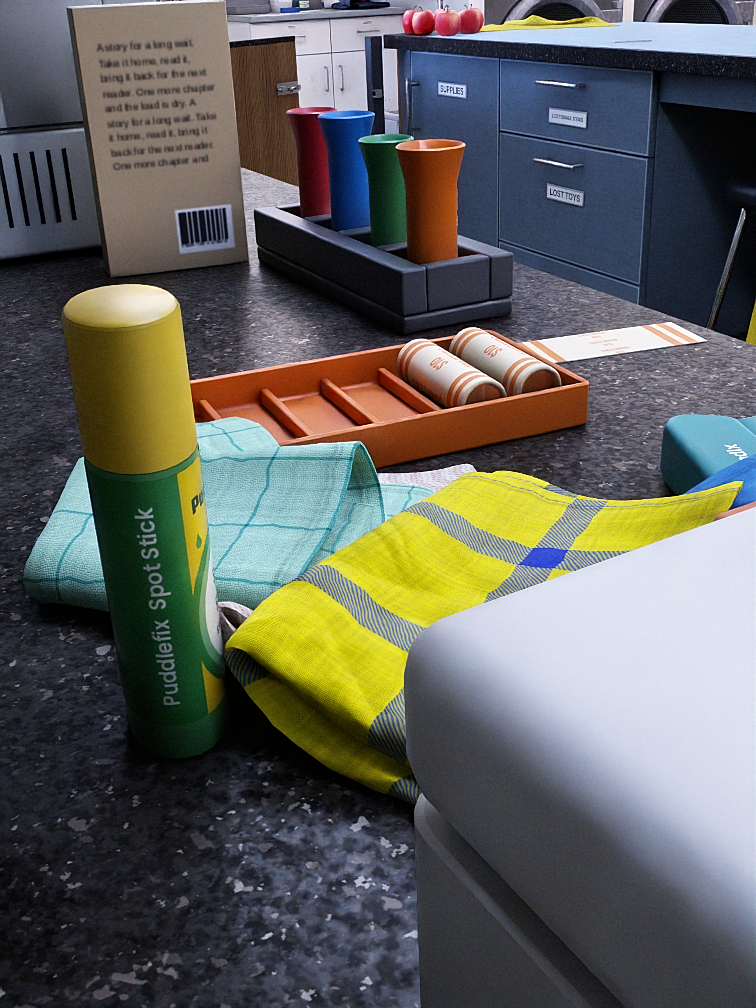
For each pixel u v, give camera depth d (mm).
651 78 2446
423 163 658
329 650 317
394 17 6242
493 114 3018
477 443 511
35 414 576
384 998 241
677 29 3033
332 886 271
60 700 346
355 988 244
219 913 265
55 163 865
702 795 112
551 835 122
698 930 104
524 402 513
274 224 817
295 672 308
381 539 369
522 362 535
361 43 6209
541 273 798
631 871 111
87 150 817
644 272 2635
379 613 338
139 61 778
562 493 418
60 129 859
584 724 124
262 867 278
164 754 317
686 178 2586
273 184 1176
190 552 294
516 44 2804
